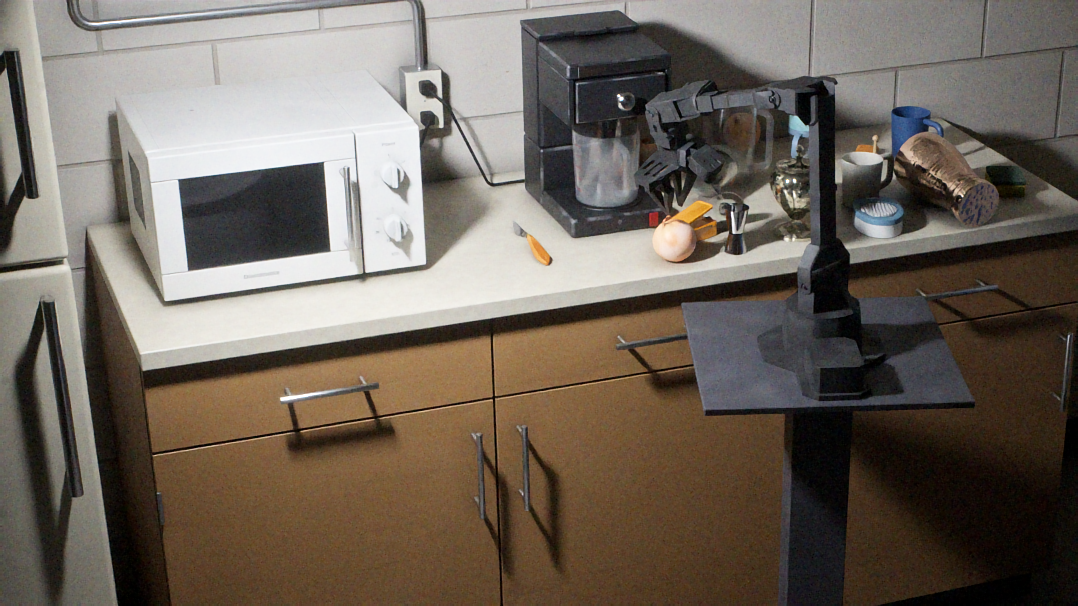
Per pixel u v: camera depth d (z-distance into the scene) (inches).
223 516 139.63
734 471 153.77
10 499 131.36
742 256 146.43
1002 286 155.46
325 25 151.65
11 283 125.25
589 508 150.40
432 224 151.86
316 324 135.59
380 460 142.22
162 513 137.61
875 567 162.94
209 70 149.93
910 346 135.60
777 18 165.07
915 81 172.38
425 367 140.36
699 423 150.71
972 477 162.58
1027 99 177.30
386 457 142.30
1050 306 158.25
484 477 145.93
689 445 151.23
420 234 142.19
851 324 132.44
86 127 148.44
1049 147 180.34
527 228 151.19
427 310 137.80
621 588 154.63
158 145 134.81
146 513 145.75
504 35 157.15
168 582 140.34
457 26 155.45
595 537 151.72
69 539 134.10
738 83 166.33
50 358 125.99
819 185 129.33
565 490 148.94
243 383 135.89
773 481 155.52
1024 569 168.93
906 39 170.30
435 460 143.84
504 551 149.30
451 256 146.28
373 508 143.69
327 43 152.30
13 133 121.35
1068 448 196.18
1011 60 174.97
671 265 144.89
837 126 171.49
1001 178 157.34
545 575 151.56
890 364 133.09
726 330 137.82
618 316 144.22
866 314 140.27
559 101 146.45
